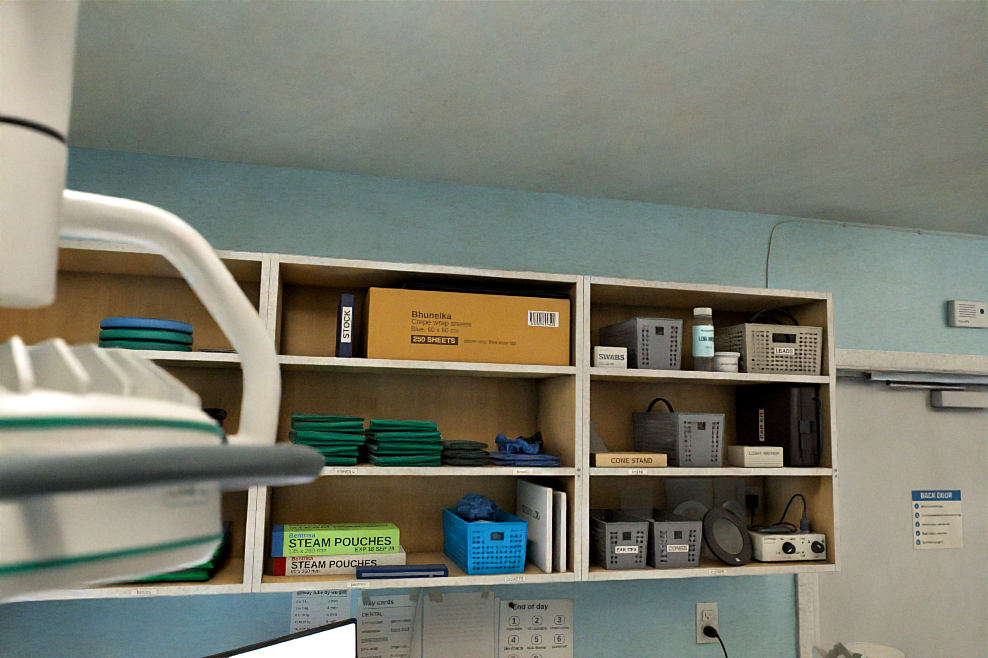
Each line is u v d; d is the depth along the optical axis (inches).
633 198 88.13
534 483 74.68
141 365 14.09
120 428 11.78
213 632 72.74
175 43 52.86
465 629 78.60
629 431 85.56
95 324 72.91
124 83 59.61
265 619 74.04
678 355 75.22
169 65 56.29
